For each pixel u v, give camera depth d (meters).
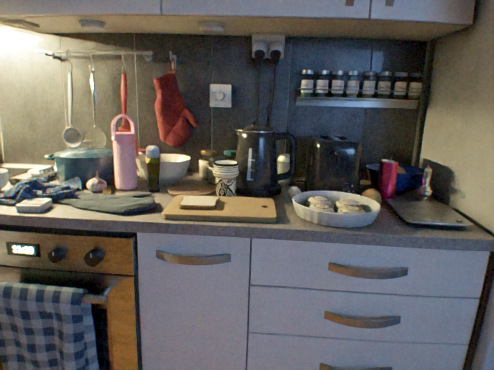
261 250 0.926
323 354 0.983
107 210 0.956
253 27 1.204
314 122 1.426
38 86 1.464
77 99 1.467
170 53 1.354
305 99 1.405
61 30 1.350
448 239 0.863
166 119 1.406
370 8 1.026
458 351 0.957
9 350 0.936
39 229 0.955
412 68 1.358
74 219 0.913
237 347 0.996
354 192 1.148
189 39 1.386
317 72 1.337
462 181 1.075
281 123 1.435
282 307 0.959
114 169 1.258
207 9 1.046
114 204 1.006
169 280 0.962
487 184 0.943
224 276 0.950
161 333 1.001
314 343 0.977
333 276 0.929
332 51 1.363
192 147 1.481
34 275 0.961
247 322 0.981
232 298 0.963
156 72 1.422
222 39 1.378
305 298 0.949
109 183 1.250
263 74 1.397
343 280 0.930
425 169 1.147
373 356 0.975
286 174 1.217
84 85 1.452
